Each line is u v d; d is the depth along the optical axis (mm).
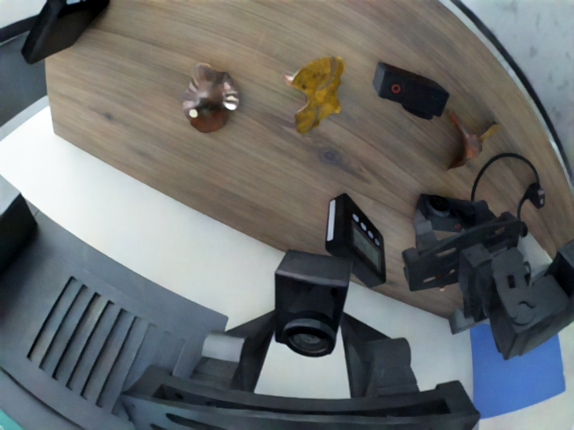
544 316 82
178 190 430
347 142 293
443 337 497
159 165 399
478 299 181
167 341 144
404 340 96
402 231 366
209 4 213
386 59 212
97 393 100
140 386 80
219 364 100
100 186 403
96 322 129
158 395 80
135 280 160
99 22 237
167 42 252
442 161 268
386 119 258
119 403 104
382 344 97
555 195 216
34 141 383
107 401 100
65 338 111
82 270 143
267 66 253
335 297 133
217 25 229
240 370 103
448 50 180
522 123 188
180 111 319
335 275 136
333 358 376
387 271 445
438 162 271
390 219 356
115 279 154
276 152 330
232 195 405
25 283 117
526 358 290
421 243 232
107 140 389
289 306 149
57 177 370
